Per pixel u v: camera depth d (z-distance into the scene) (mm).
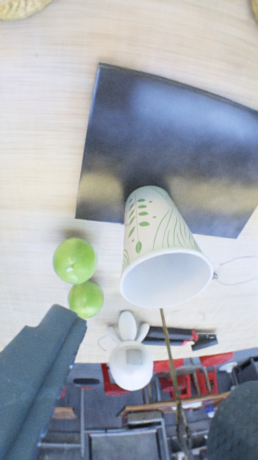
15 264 335
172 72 189
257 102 208
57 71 180
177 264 240
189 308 463
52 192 262
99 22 156
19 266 338
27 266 339
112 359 372
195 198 273
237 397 69
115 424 2968
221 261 371
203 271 204
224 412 69
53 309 57
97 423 2949
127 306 434
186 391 3287
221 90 201
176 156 236
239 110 205
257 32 162
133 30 162
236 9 150
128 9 150
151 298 221
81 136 223
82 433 2750
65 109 203
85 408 3103
